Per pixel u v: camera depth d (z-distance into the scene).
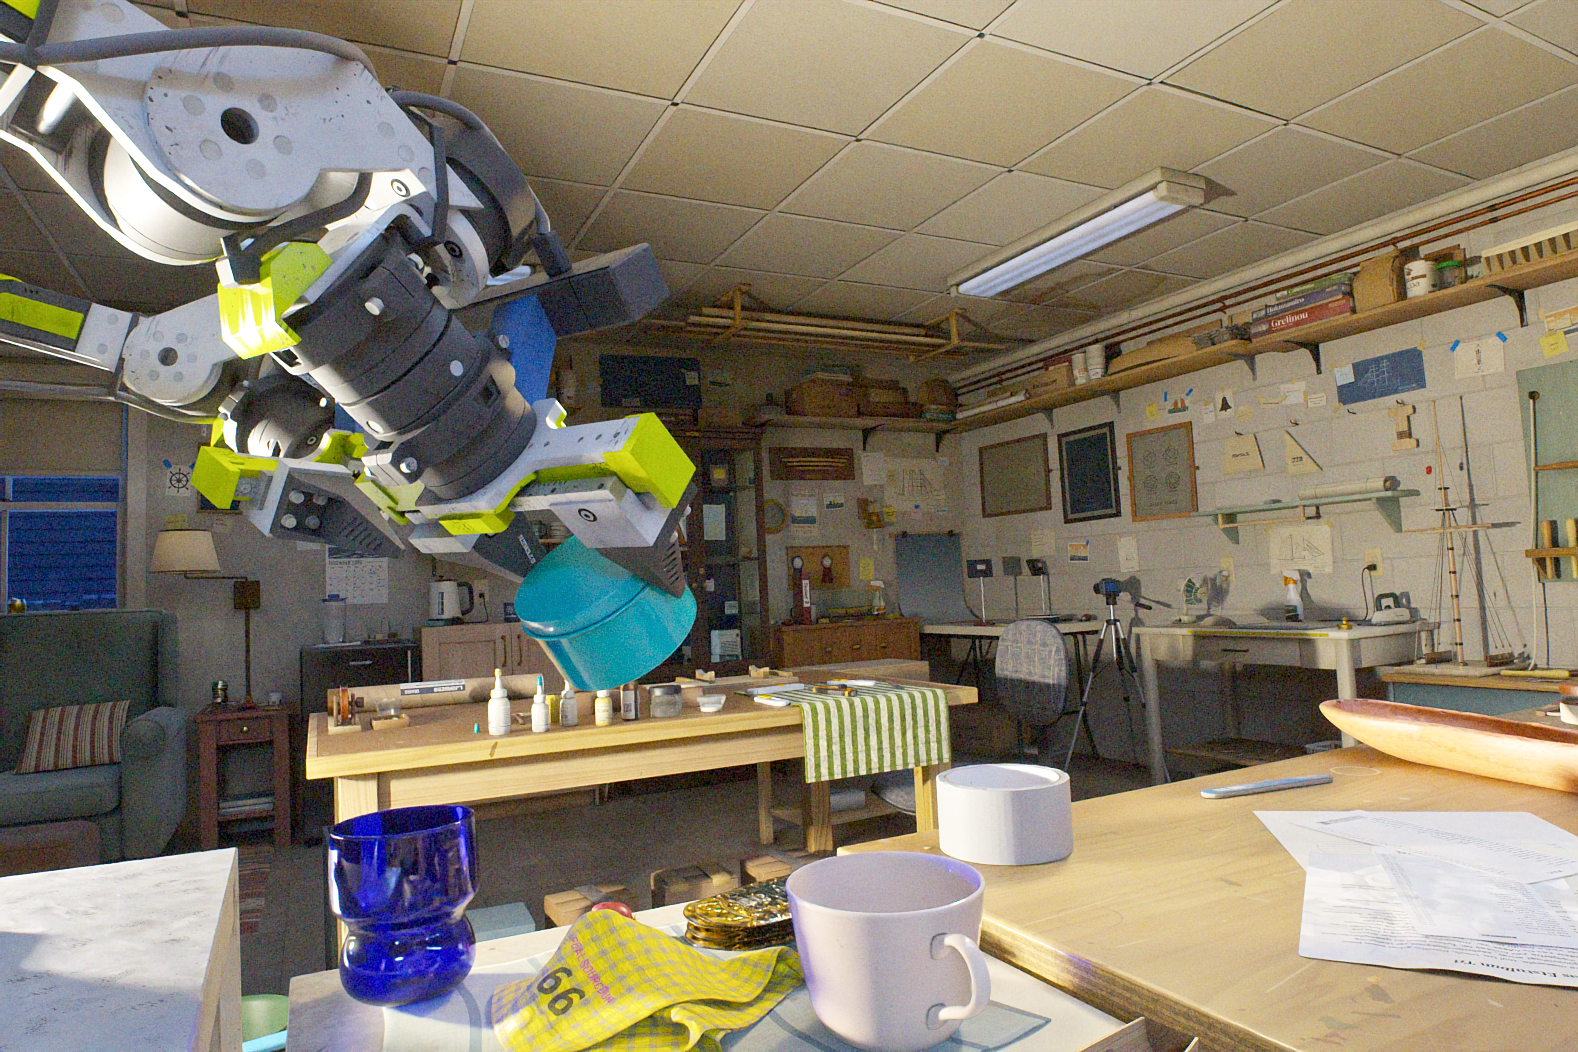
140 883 0.733
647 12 2.221
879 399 5.919
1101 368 4.748
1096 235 3.567
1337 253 3.895
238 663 4.282
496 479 0.384
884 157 3.054
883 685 2.264
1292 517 4.101
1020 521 5.706
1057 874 0.661
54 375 4.041
